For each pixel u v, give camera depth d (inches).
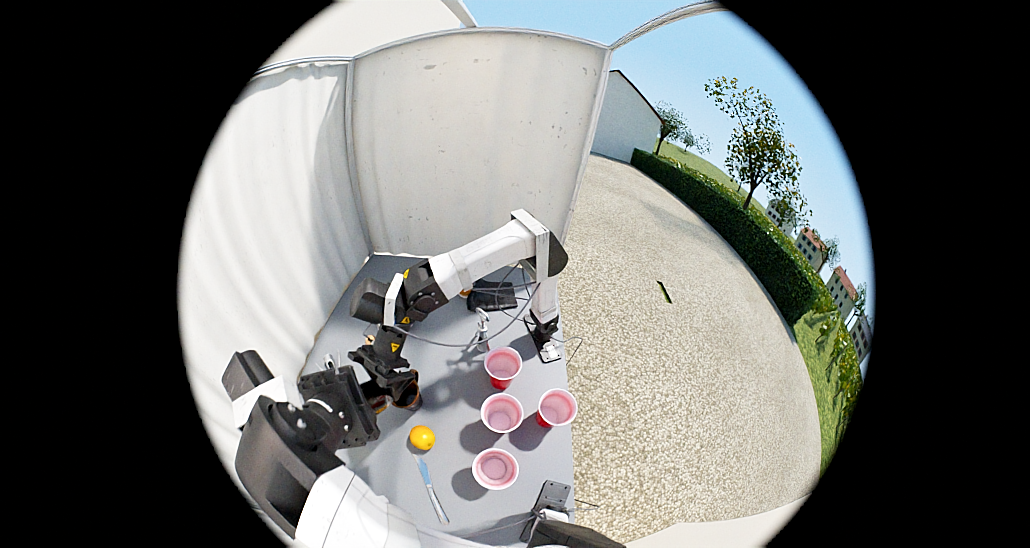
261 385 2.30
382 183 26.91
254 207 7.99
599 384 57.60
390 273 33.43
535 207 31.52
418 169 26.53
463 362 25.00
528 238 14.11
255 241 9.44
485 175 27.64
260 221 9.53
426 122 21.49
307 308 20.03
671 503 29.88
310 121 11.04
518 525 12.49
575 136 23.74
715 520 19.22
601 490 35.71
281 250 13.95
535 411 22.03
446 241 35.26
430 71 15.94
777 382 57.26
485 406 18.02
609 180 246.37
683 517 25.04
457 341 26.90
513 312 31.72
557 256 16.13
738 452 36.56
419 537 2.08
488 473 16.28
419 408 19.71
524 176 28.04
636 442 45.13
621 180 267.47
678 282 102.72
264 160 6.88
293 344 16.94
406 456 15.75
